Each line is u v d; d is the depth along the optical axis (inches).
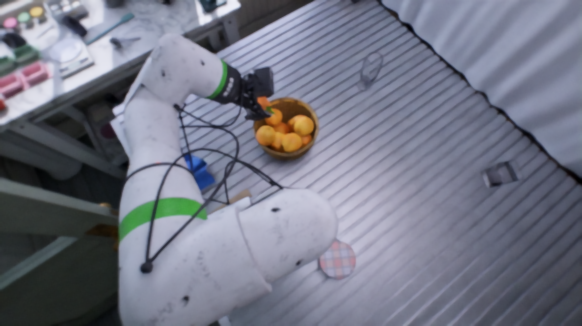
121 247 13.96
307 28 50.38
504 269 36.49
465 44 43.06
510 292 35.10
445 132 42.90
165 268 12.28
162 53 21.03
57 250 32.68
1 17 49.65
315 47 48.60
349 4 52.27
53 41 49.55
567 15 31.14
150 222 13.69
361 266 36.58
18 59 46.74
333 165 40.99
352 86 46.28
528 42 35.56
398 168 40.84
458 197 39.35
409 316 34.15
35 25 50.83
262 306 34.51
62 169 74.77
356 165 41.33
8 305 35.28
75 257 36.14
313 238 13.31
